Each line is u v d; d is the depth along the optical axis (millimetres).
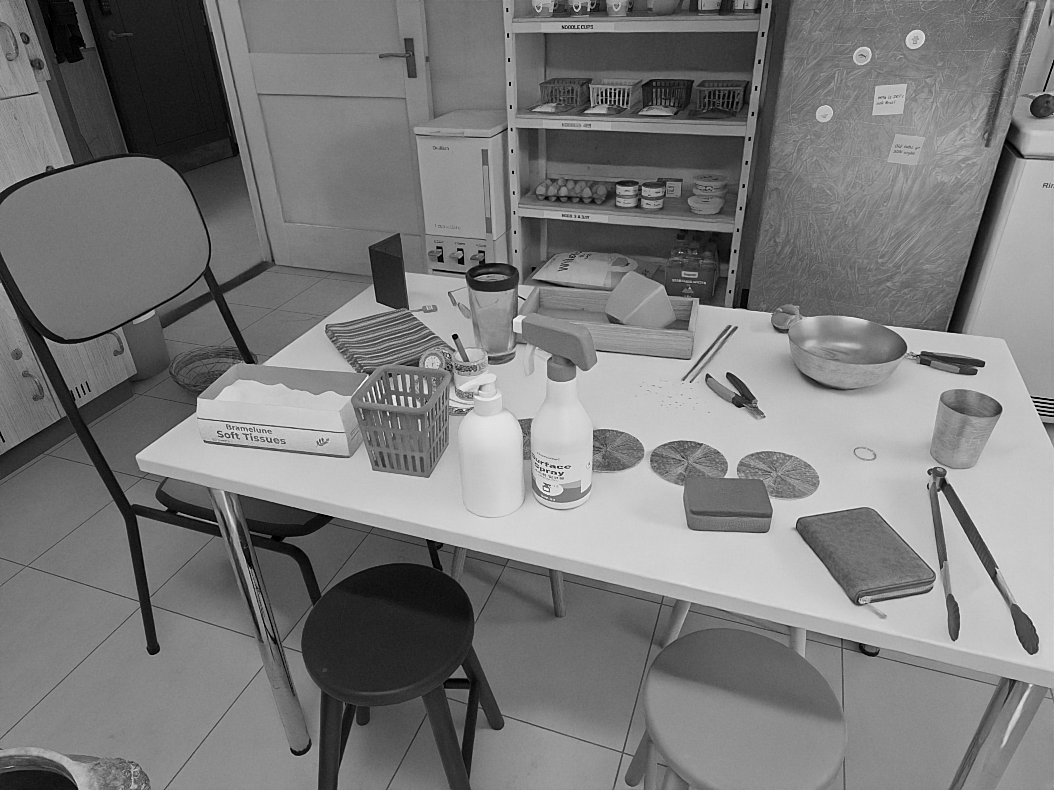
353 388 1074
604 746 1408
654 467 950
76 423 1313
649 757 1185
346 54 3071
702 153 2897
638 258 3209
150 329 2710
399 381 1177
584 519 870
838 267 2239
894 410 1056
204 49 5649
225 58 3331
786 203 2200
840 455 965
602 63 2861
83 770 971
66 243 1283
